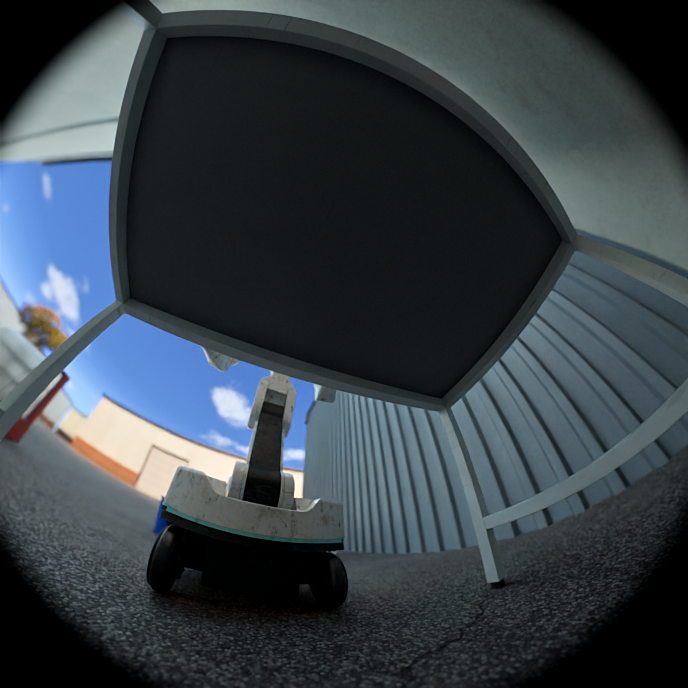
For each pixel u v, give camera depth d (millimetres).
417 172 301
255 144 259
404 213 355
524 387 869
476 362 607
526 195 287
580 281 584
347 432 3067
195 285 430
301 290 455
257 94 190
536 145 353
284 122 237
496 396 1052
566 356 631
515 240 362
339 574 302
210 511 322
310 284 447
